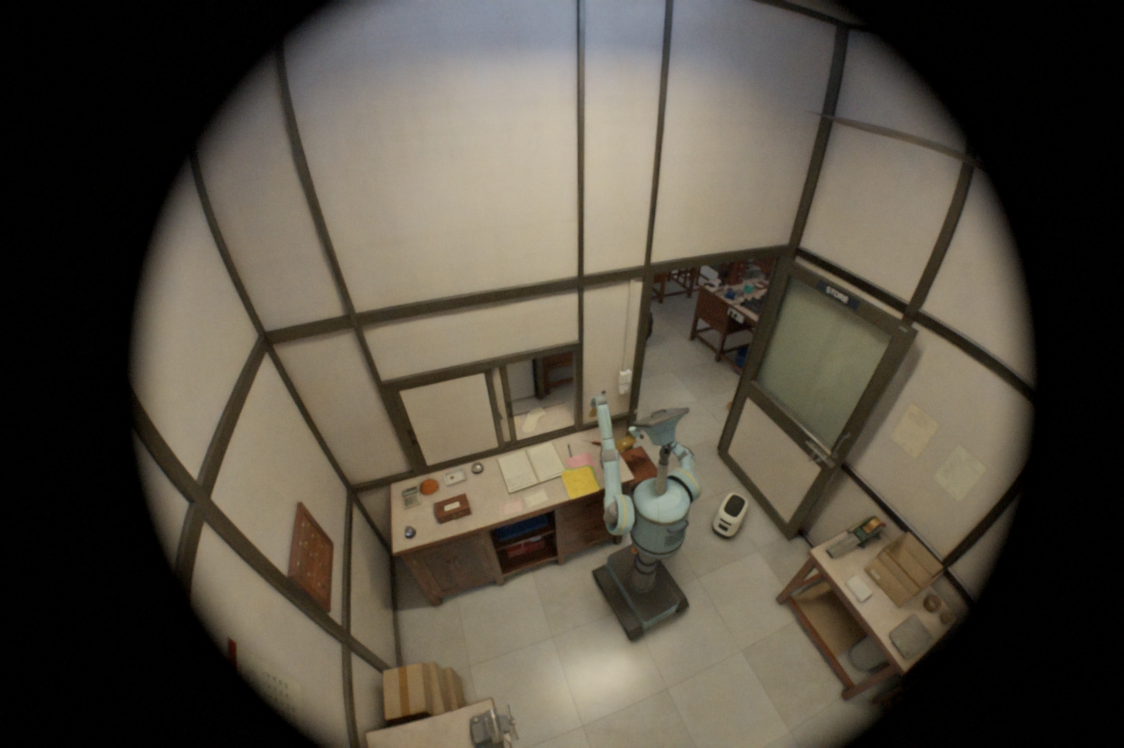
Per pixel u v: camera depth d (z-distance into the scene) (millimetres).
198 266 1312
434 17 1332
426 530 2359
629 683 2432
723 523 3162
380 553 2865
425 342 2154
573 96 1695
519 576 3022
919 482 2193
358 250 1753
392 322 2018
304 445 2033
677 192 2166
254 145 1348
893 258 2087
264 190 1460
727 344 5598
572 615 2792
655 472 3087
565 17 1487
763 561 3095
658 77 1762
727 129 2038
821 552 2376
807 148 2280
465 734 1613
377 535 2896
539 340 2420
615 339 2638
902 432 2255
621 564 2863
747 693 2349
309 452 2077
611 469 2338
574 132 1793
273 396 1796
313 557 1760
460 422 2559
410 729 1608
